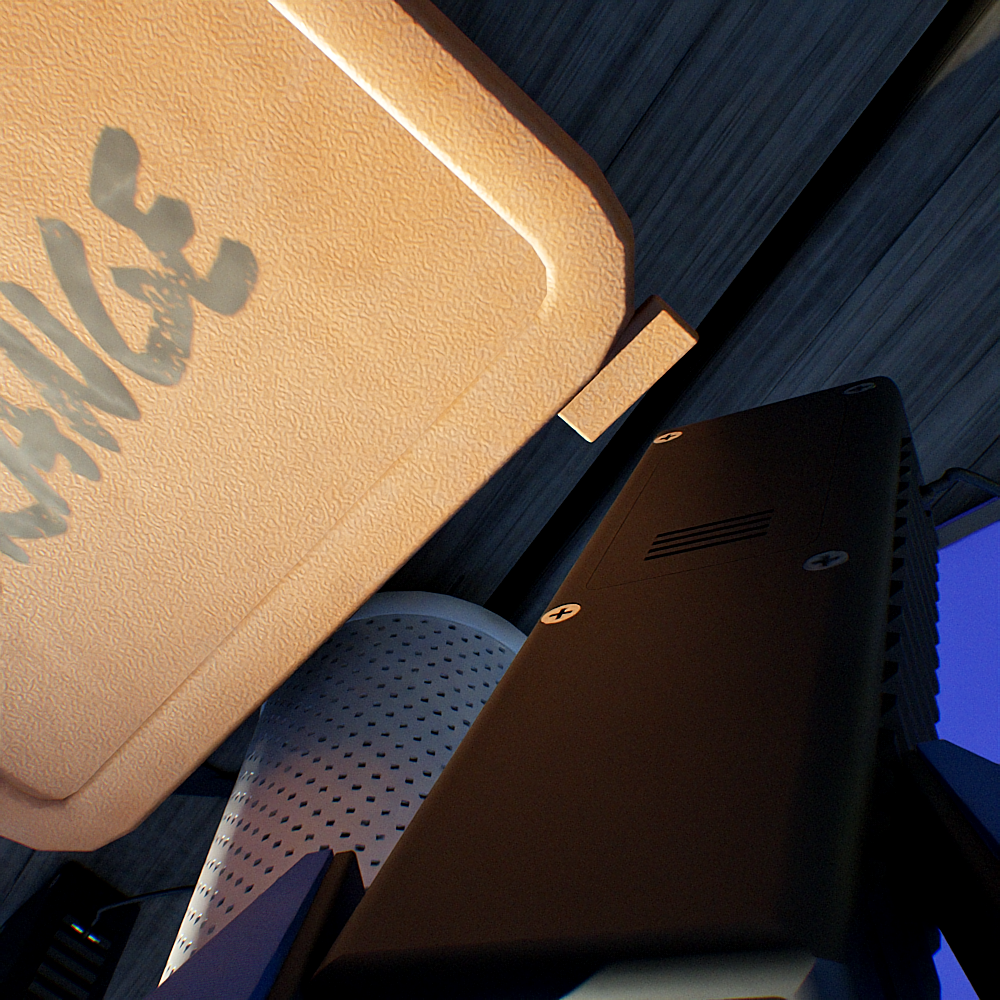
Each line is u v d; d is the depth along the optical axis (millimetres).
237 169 185
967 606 278
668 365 202
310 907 95
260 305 195
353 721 236
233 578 219
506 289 191
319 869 101
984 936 79
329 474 208
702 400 270
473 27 238
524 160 181
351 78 178
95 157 185
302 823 212
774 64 237
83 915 335
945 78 237
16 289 196
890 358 263
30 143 185
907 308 258
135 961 363
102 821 245
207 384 202
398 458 206
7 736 239
